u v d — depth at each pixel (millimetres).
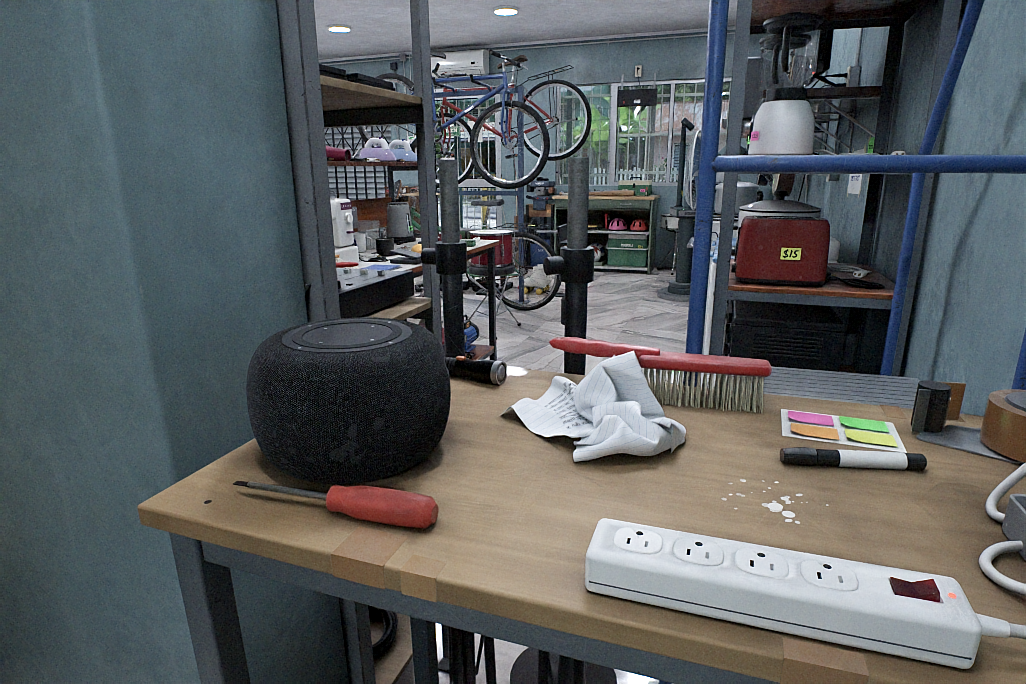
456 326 1004
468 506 544
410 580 456
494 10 5504
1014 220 1027
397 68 7599
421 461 629
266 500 555
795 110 1562
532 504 546
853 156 786
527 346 4021
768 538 491
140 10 560
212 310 678
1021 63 1039
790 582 386
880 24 1814
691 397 762
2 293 657
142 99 572
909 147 1683
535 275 5643
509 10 5482
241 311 720
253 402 568
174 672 743
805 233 1589
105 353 624
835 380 1140
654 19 5964
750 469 604
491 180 4784
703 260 874
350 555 475
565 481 586
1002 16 1128
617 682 1376
